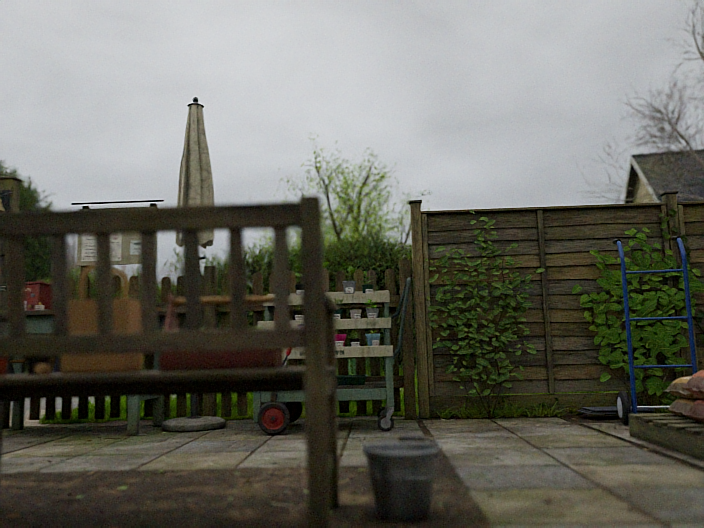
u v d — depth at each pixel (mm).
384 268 11359
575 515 1866
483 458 2863
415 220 4770
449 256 4749
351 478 2484
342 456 3027
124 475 2702
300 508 2043
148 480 2566
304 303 1683
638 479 2329
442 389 4629
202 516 1983
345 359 4692
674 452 2880
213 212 1708
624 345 4537
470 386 4623
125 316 1937
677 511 1887
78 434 4197
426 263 4732
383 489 1865
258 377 1772
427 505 1878
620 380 4582
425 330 4662
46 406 4750
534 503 2021
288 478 2544
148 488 2420
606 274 4602
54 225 1726
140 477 2648
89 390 2125
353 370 11058
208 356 1853
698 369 4545
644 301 4584
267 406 3884
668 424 2964
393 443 2054
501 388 4610
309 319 1681
